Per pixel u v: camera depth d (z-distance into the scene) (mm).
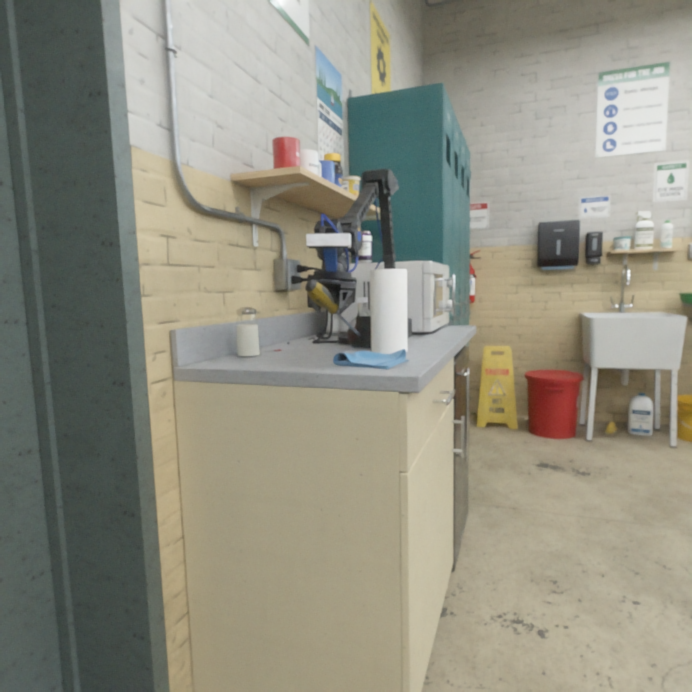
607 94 3580
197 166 1256
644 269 3638
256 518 1144
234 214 1379
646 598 1687
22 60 1047
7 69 1043
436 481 1358
